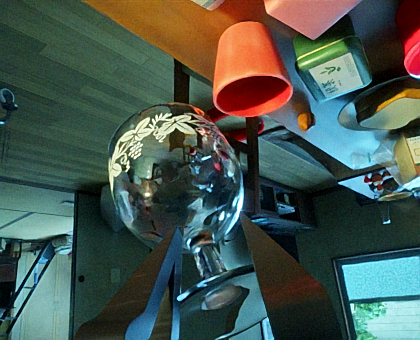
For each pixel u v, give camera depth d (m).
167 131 0.221
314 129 0.796
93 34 1.382
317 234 3.907
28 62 1.501
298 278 0.121
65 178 2.867
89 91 1.744
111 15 0.428
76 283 2.929
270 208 3.326
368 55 0.552
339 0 0.333
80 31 1.360
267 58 0.426
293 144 2.625
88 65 1.556
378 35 0.509
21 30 1.328
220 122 2.187
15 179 2.792
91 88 1.721
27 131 2.068
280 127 2.323
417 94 0.602
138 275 0.145
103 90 1.747
